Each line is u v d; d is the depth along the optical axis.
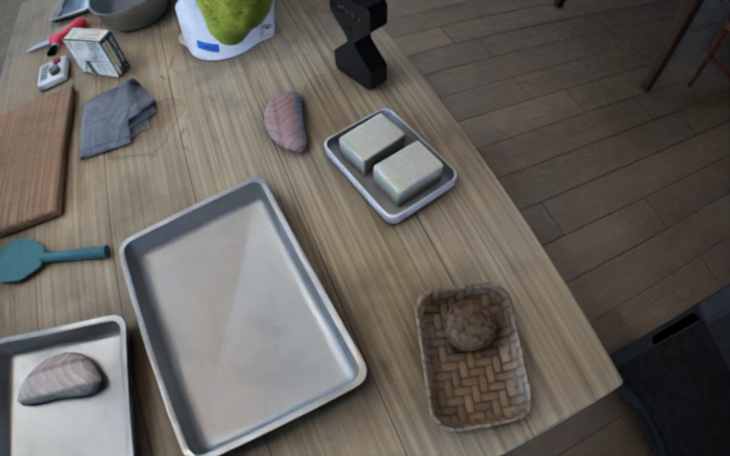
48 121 0.666
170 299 0.517
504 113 1.775
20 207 0.579
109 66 0.711
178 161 0.624
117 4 0.836
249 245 0.547
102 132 0.639
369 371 0.470
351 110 0.654
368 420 0.444
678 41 1.558
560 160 1.647
